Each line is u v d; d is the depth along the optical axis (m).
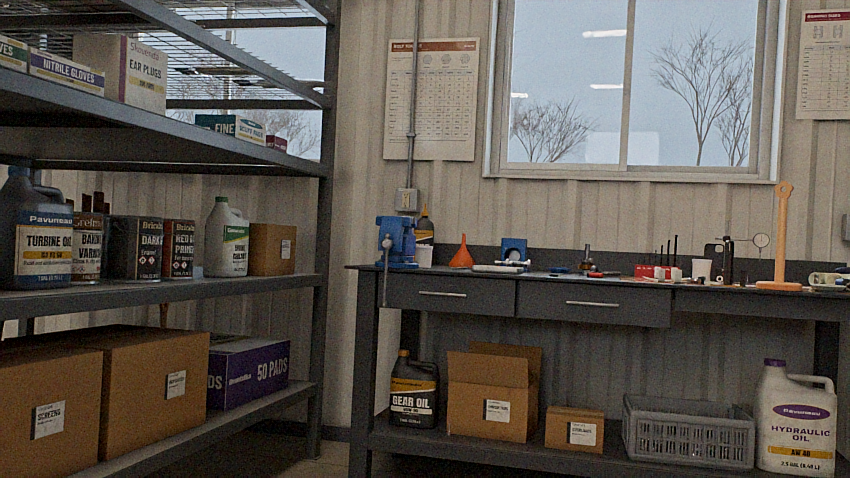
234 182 3.699
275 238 2.886
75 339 2.152
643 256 3.170
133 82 2.045
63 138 2.688
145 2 1.954
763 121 3.211
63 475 1.869
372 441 2.713
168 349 2.245
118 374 2.039
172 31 2.112
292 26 3.280
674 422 2.532
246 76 2.910
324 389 3.570
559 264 3.256
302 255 3.606
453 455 2.638
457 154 3.400
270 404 2.785
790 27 3.080
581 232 3.278
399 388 2.848
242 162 3.226
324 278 3.226
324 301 3.236
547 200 3.314
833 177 3.033
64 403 1.858
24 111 2.098
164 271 2.371
